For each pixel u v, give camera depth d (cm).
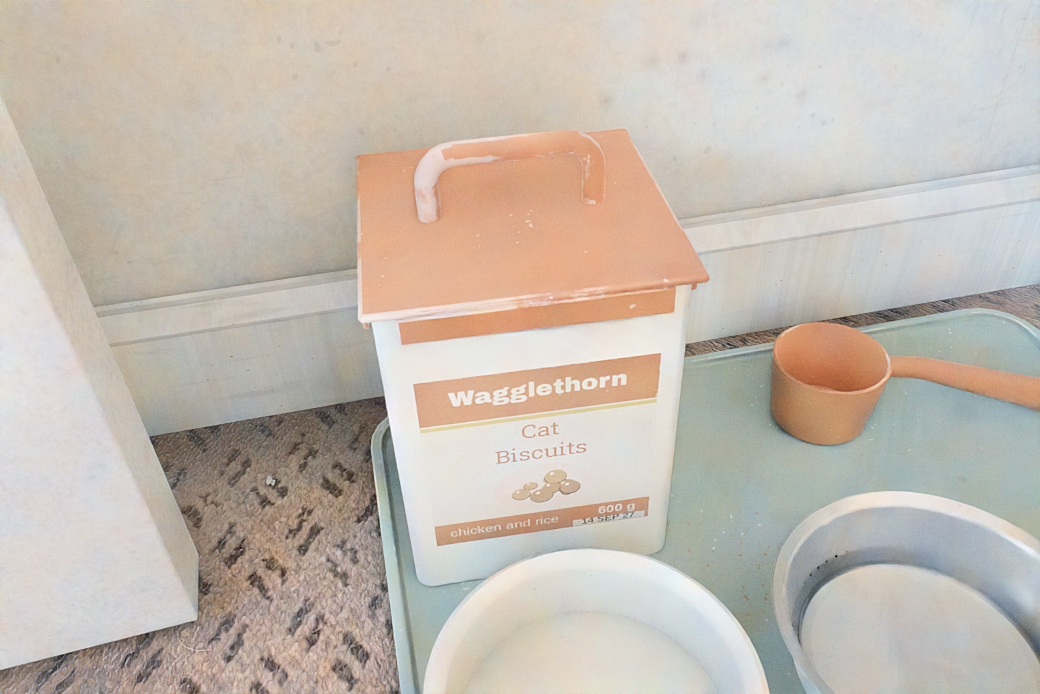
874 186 54.4
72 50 39.9
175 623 40.9
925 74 50.3
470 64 44.1
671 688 37.5
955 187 54.8
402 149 46.1
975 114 52.8
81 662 40.8
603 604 40.1
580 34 44.4
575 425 37.2
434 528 39.9
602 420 37.2
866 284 57.2
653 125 48.5
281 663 40.3
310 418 52.8
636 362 35.5
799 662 34.6
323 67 42.7
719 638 36.2
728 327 56.9
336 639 41.1
